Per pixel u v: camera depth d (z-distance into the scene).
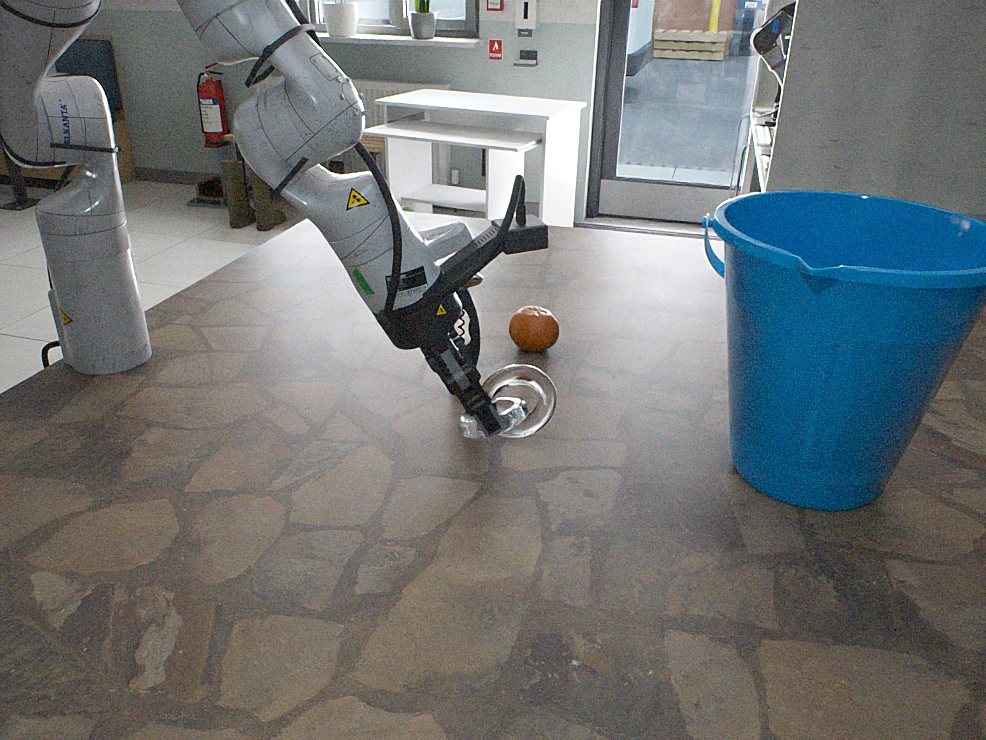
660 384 0.931
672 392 0.913
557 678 0.541
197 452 0.786
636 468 0.772
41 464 0.762
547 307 1.139
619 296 1.182
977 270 0.567
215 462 0.770
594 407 0.879
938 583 0.630
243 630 0.575
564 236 1.446
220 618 0.586
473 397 0.715
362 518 0.695
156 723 0.503
